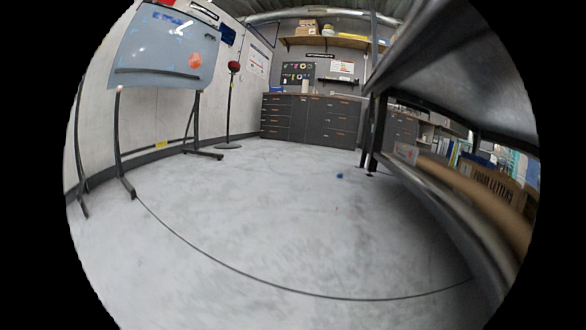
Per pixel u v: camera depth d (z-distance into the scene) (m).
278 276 0.324
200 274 0.265
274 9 2.260
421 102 0.911
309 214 0.621
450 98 0.607
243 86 2.207
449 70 0.334
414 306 0.195
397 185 1.071
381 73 0.573
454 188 0.346
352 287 0.297
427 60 0.287
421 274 0.293
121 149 0.565
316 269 0.358
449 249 0.359
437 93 0.659
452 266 0.271
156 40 0.342
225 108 1.946
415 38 0.211
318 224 0.561
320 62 2.655
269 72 2.923
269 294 0.267
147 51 0.331
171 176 0.760
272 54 2.771
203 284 0.241
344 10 1.604
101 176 0.348
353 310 0.230
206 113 1.601
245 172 1.003
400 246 0.436
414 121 2.060
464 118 0.779
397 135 2.225
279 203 0.680
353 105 2.223
